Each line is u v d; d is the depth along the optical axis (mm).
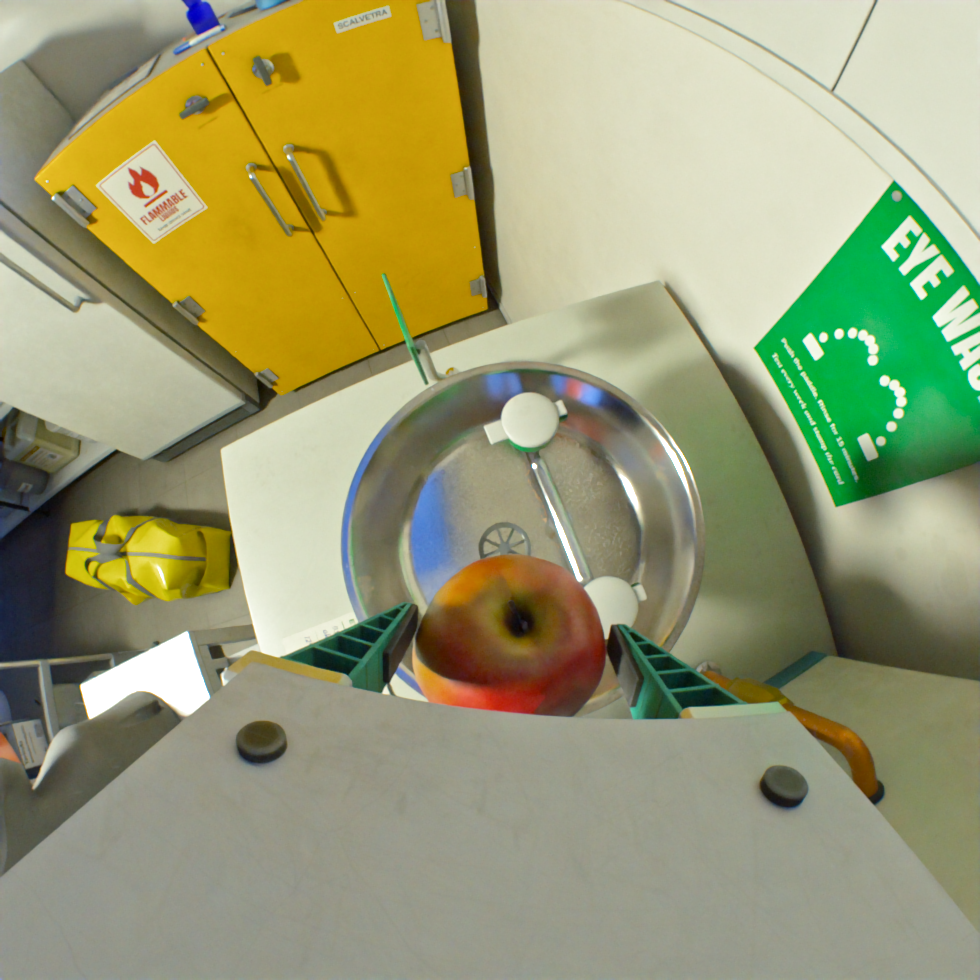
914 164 96
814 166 183
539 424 247
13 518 1536
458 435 331
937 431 172
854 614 307
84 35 369
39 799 271
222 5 499
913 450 199
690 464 397
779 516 369
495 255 1257
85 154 411
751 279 321
